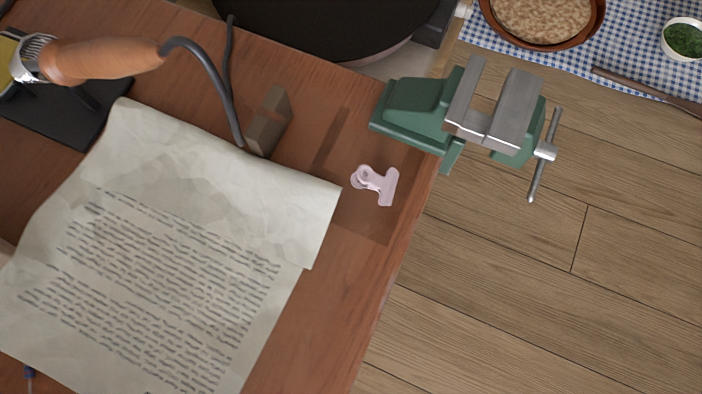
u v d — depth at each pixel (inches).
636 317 40.79
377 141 14.80
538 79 12.31
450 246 43.21
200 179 14.20
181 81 15.67
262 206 13.75
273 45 16.17
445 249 43.12
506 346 40.06
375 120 14.56
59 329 12.83
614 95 48.70
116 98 15.14
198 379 12.34
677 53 47.46
